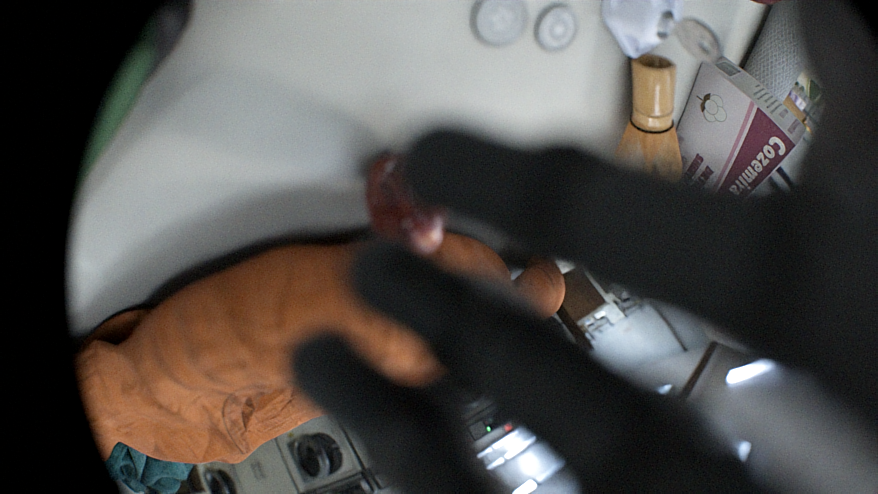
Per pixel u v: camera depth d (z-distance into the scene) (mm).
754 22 77
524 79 94
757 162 140
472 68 78
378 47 52
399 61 61
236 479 778
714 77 124
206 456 60
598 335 7284
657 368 5143
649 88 105
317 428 1348
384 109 74
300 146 63
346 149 78
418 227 76
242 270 62
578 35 81
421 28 54
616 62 104
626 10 61
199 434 60
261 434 133
